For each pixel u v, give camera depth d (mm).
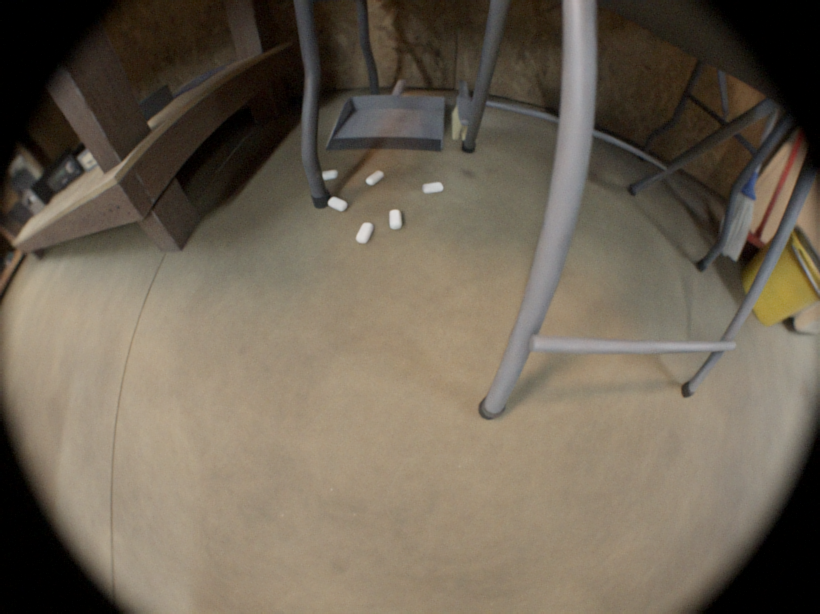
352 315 364
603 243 427
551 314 363
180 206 393
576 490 248
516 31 464
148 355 323
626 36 329
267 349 340
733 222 366
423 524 243
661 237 449
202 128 356
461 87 585
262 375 324
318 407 309
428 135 557
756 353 291
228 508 230
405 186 476
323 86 703
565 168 138
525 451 281
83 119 108
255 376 323
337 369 331
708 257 375
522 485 261
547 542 216
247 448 277
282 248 416
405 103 616
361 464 279
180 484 231
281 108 662
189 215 428
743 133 322
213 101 350
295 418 301
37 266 508
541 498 250
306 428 296
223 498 236
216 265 406
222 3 308
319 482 265
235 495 242
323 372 329
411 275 391
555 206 156
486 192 472
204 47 438
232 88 387
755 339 310
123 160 208
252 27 357
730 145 405
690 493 194
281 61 513
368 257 405
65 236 292
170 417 280
